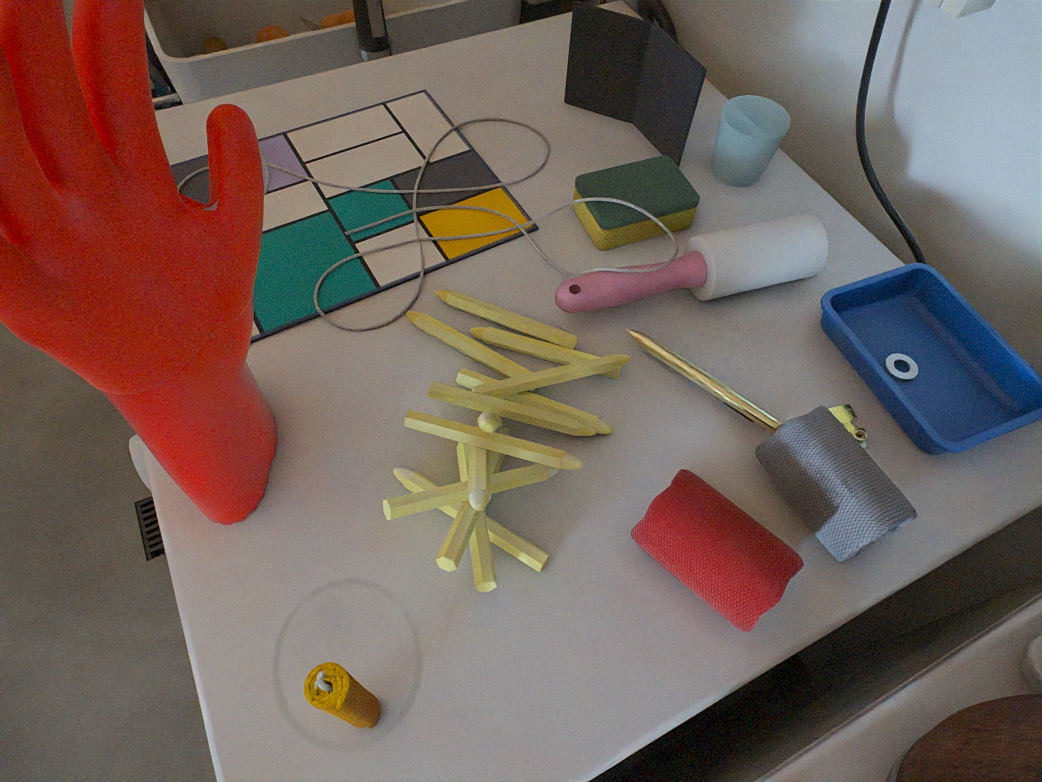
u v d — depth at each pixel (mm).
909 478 460
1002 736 282
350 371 489
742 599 367
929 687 388
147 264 313
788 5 680
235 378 382
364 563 413
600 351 508
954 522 444
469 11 889
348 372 489
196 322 341
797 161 745
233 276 346
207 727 363
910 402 458
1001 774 270
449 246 557
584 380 493
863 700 430
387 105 656
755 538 376
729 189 614
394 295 530
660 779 671
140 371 321
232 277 346
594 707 374
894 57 600
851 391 498
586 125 657
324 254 547
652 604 406
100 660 1218
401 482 437
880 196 602
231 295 347
